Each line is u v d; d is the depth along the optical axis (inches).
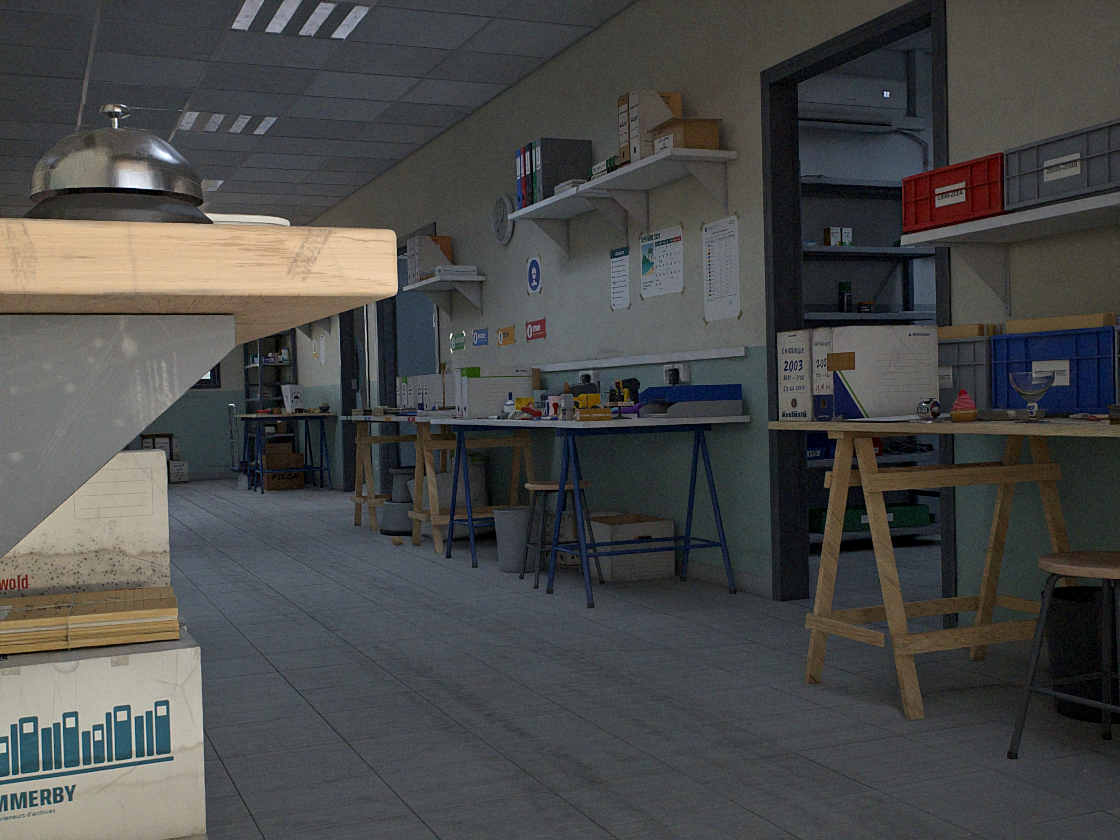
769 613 185.92
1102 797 100.10
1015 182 130.72
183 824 67.12
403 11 236.41
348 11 235.27
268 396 541.62
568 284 268.48
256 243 22.19
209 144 351.23
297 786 108.55
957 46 155.43
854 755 112.99
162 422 558.45
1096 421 108.07
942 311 158.84
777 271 194.58
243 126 330.48
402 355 414.58
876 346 133.29
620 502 248.56
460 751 117.73
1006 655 150.81
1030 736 117.72
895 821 95.66
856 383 132.39
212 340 26.05
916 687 125.63
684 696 136.53
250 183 414.23
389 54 265.25
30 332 24.70
